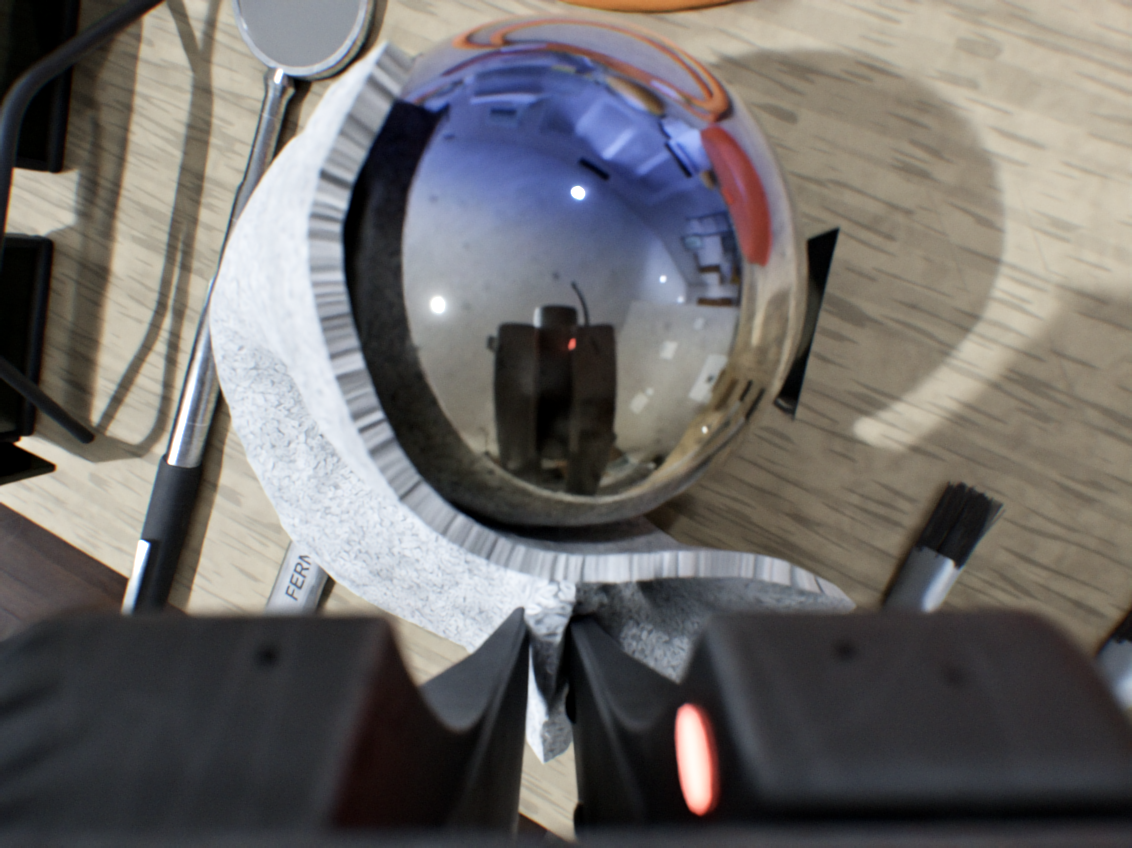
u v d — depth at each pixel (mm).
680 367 88
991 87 136
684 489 108
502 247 81
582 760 113
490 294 82
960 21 135
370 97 82
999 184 139
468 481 98
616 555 107
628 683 92
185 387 191
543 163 81
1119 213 134
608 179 82
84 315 208
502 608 161
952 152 140
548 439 89
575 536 121
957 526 148
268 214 107
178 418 194
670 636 157
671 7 144
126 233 199
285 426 165
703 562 112
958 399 148
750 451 162
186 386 191
